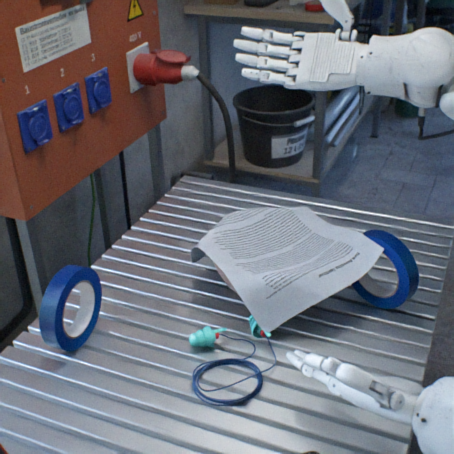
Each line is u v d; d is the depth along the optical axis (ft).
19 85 3.489
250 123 7.395
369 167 9.652
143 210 7.095
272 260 3.088
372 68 2.646
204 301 3.189
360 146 10.325
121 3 4.245
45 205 3.894
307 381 2.694
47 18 3.596
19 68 3.464
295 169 7.633
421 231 3.699
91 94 4.088
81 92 4.019
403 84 2.651
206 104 7.537
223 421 2.521
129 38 4.412
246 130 7.519
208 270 3.461
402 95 2.746
